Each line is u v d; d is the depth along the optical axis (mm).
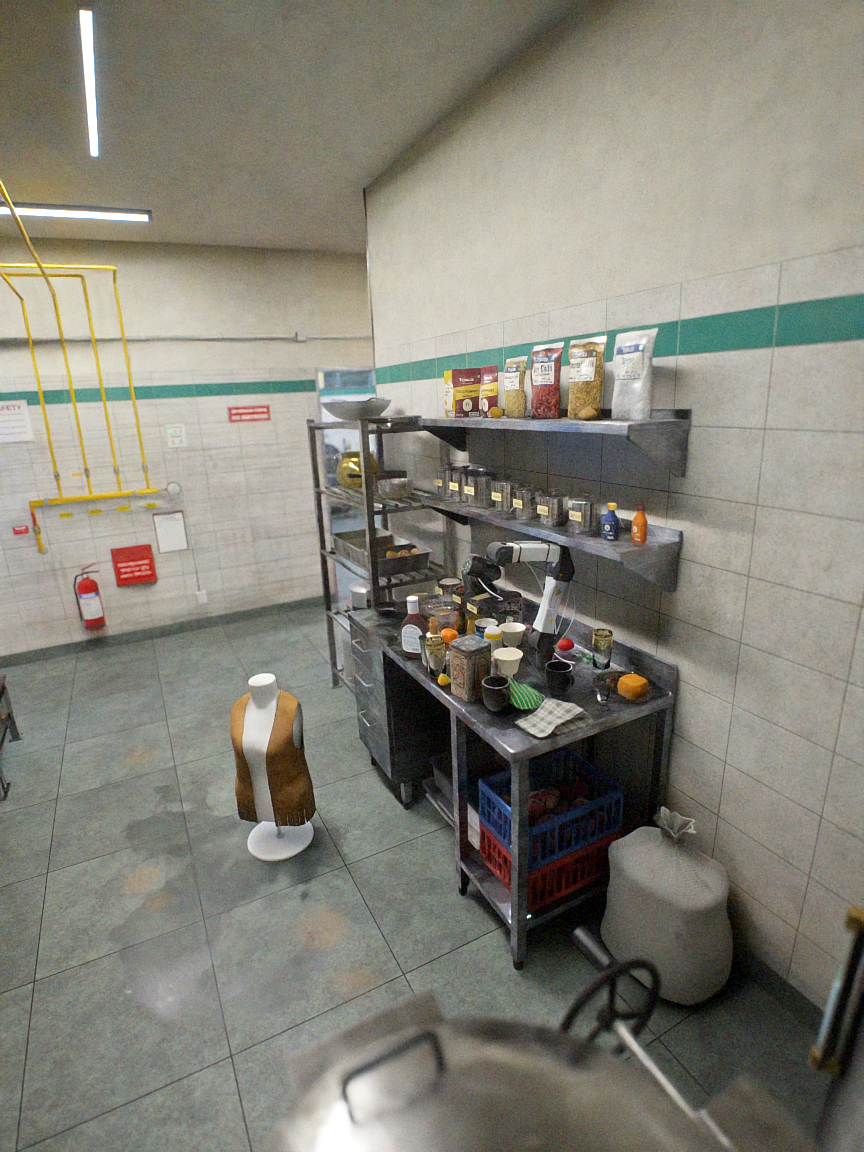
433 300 2909
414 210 2921
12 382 4042
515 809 1737
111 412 4367
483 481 2426
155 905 2236
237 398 4750
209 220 3810
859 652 1400
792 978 1706
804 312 1378
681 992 1719
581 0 1775
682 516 1803
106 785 2982
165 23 1787
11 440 4110
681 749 1962
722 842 1867
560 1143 631
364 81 2213
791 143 1334
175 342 4454
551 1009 1789
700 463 1713
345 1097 666
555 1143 631
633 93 1686
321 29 1874
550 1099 678
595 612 2234
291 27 1854
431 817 2668
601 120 1807
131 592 4732
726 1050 1638
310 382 4983
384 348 3506
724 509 1668
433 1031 722
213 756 3205
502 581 2778
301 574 5354
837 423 1358
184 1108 1553
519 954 1893
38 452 4214
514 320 2365
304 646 4616
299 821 2436
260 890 2295
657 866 1763
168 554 4794
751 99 1393
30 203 3255
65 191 3130
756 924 1795
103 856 2496
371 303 3552
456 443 2819
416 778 2950
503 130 2224
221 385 4672
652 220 1713
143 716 3653
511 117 2170
